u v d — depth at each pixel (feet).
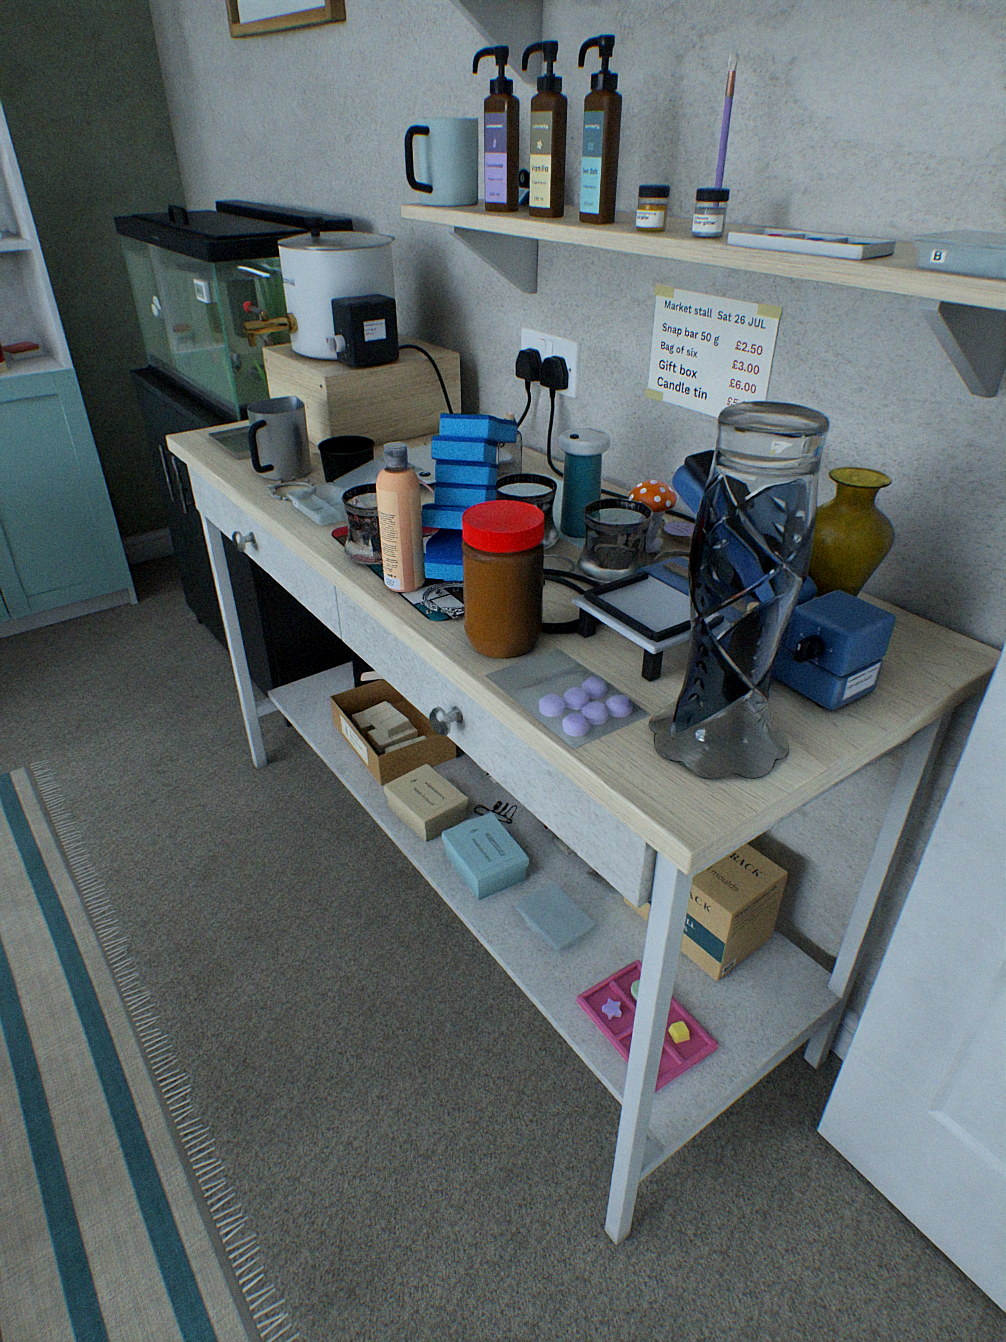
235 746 6.693
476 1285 3.594
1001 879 2.838
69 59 7.217
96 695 7.293
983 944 2.980
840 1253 3.691
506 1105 4.249
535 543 2.769
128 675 7.554
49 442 7.505
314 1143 4.095
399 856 5.688
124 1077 4.372
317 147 5.849
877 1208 3.842
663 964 2.649
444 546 3.335
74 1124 4.168
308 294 4.620
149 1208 3.845
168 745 6.706
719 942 4.027
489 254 4.228
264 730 6.867
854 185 2.965
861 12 2.765
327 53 5.369
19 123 7.212
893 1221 3.797
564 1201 3.872
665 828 2.270
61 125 7.384
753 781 2.430
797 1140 4.099
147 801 6.155
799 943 4.498
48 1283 3.598
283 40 5.751
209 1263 3.660
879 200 2.913
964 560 3.085
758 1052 3.838
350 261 4.528
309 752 6.626
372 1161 4.023
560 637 3.108
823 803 4.033
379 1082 4.353
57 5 7.017
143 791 6.247
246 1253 3.698
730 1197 3.884
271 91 6.116
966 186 2.682
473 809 5.196
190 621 8.365
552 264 4.332
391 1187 3.925
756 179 3.259
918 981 3.277
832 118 2.951
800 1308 3.521
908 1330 3.456
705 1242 3.729
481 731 3.040
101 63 7.355
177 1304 3.533
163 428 6.756
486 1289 3.582
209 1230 3.770
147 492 9.234
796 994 4.091
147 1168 3.992
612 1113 4.213
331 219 5.420
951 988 3.158
